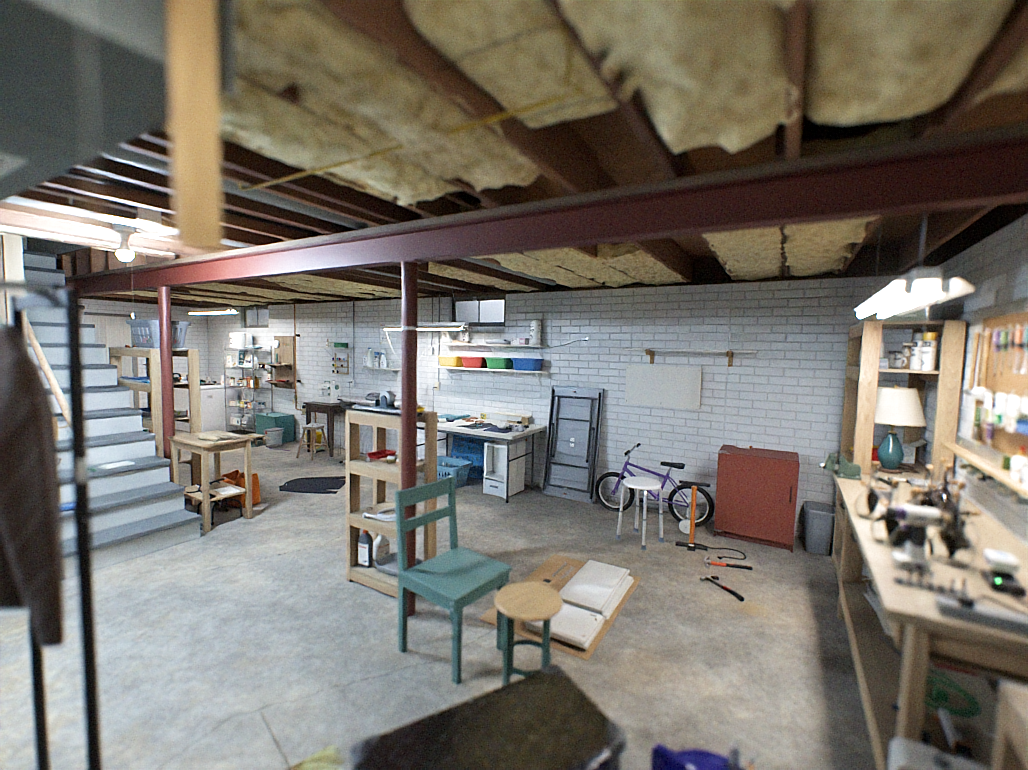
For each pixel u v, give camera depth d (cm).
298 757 181.2
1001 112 172.4
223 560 343.1
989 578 147.9
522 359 512.9
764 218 172.7
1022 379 192.0
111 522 350.2
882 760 158.7
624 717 204.4
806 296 397.2
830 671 237.0
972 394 205.0
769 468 381.1
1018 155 138.2
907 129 159.7
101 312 759.8
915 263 338.2
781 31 102.1
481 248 237.9
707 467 445.7
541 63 118.2
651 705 211.7
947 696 184.4
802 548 386.3
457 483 536.3
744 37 102.4
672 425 460.4
